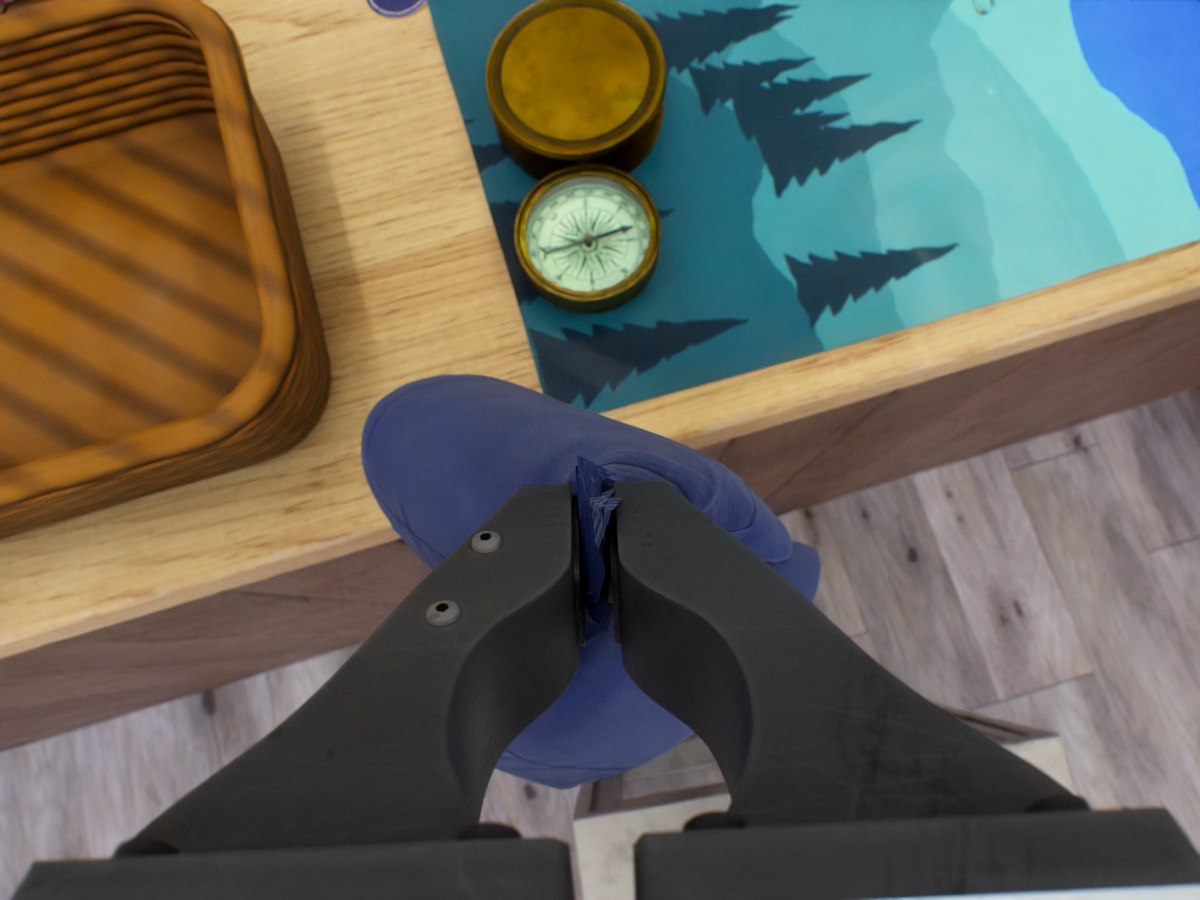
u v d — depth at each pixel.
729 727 0.095
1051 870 0.057
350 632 0.893
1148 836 0.058
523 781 1.141
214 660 0.751
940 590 1.185
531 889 0.057
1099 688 1.150
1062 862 0.057
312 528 0.316
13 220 0.339
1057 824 0.059
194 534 0.317
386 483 0.209
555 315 0.332
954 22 0.357
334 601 0.601
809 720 0.080
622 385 0.325
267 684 1.179
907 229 0.337
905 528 1.206
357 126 0.354
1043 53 0.353
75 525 0.318
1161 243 0.333
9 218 0.340
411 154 0.351
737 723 0.091
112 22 0.294
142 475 0.280
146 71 0.320
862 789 0.073
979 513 1.208
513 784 1.140
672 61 0.357
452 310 0.334
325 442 0.323
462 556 0.106
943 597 1.183
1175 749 1.130
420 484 0.186
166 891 0.058
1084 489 1.212
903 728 0.078
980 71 0.352
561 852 0.060
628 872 0.679
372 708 0.084
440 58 0.361
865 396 0.346
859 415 0.489
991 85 0.350
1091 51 0.353
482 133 0.351
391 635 0.093
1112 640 1.164
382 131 0.353
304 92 0.359
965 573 1.189
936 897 0.055
